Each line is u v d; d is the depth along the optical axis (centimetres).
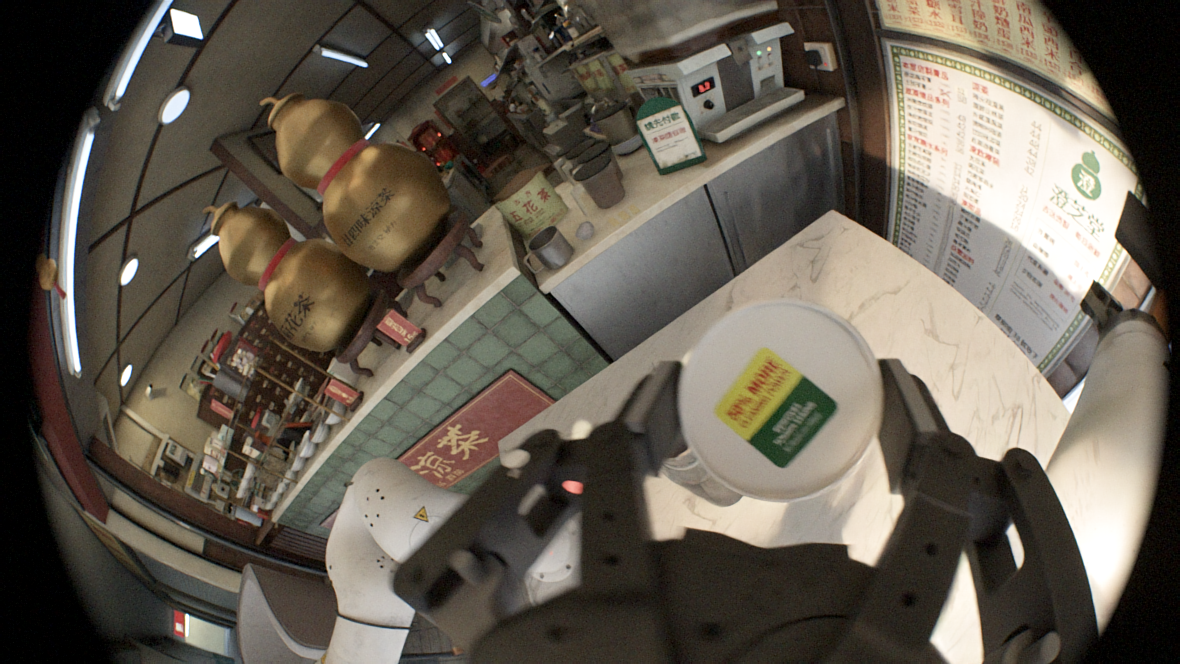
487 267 80.5
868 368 7.5
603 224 81.2
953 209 45.3
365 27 131.7
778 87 69.8
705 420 10.5
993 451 21.1
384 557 28.3
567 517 8.8
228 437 75.8
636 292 94.7
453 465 115.6
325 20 85.2
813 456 8.7
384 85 301.4
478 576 5.7
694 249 90.1
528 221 92.3
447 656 107.9
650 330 107.3
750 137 70.7
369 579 24.0
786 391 8.9
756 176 79.4
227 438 75.6
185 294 156.9
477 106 742.4
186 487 119.3
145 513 69.3
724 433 10.2
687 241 87.5
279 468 109.7
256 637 65.2
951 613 15.7
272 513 109.6
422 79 427.6
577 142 99.5
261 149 121.9
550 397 106.6
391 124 505.9
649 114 65.4
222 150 89.2
